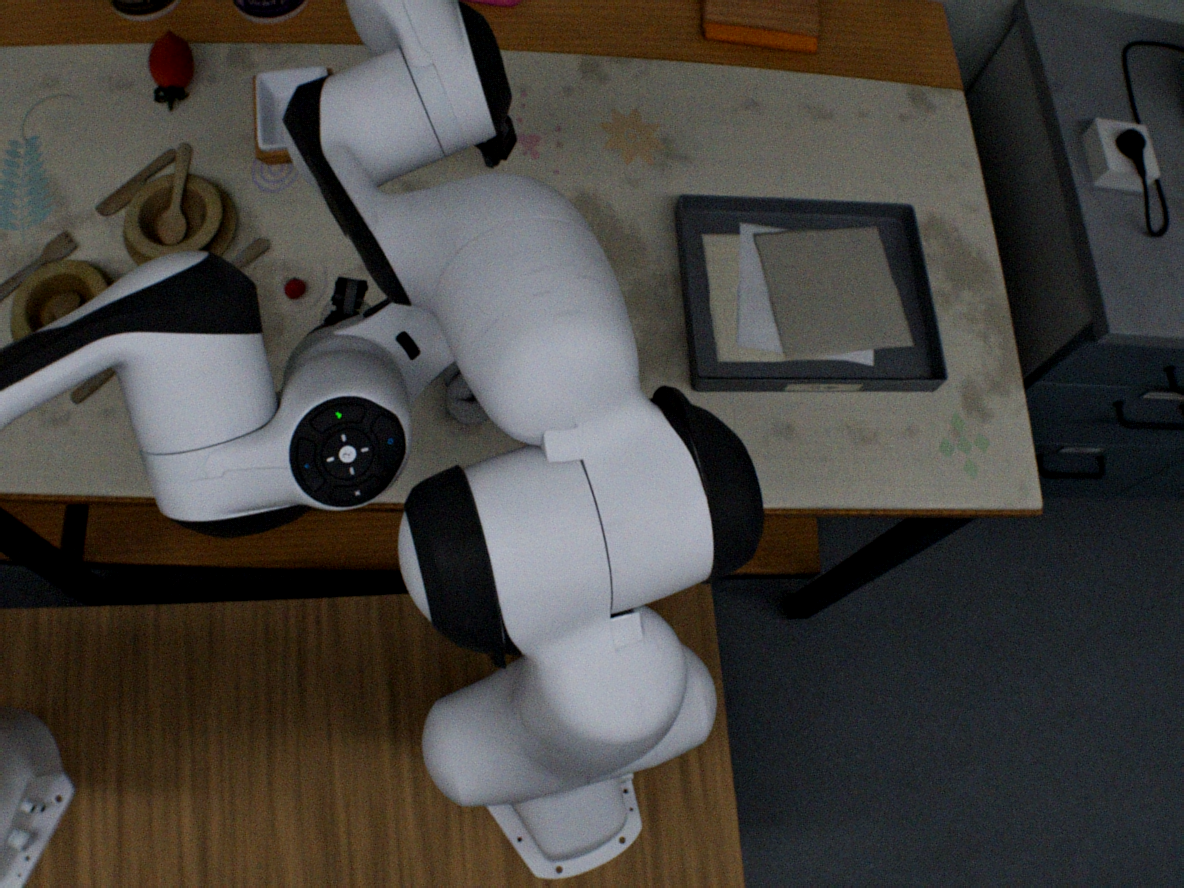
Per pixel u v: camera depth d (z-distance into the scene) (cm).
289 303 115.8
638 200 126.0
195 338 60.8
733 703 192.8
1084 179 131.9
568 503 57.9
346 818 115.1
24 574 183.6
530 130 127.5
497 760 80.5
